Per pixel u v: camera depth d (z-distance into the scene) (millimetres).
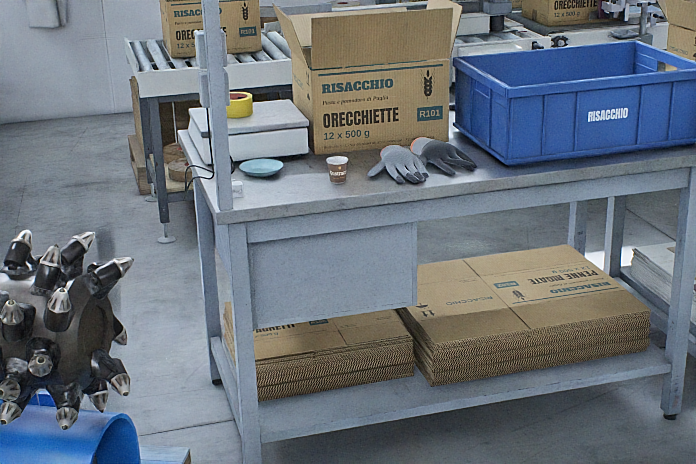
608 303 3220
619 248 3746
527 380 3085
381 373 3096
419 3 5106
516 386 3055
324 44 2848
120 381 2503
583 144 2865
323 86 2906
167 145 5047
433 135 3037
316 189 2705
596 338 3157
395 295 2854
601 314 3153
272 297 2756
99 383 2609
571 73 3196
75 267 2507
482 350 3065
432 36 2912
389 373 3103
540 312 3175
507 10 4790
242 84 4475
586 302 3230
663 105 2889
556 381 3075
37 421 2619
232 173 2829
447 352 3035
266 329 3140
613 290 3304
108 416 2634
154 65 4956
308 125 2912
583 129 2848
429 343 3060
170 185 4657
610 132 2874
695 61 3221
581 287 3331
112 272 2478
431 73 2967
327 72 2895
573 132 2843
